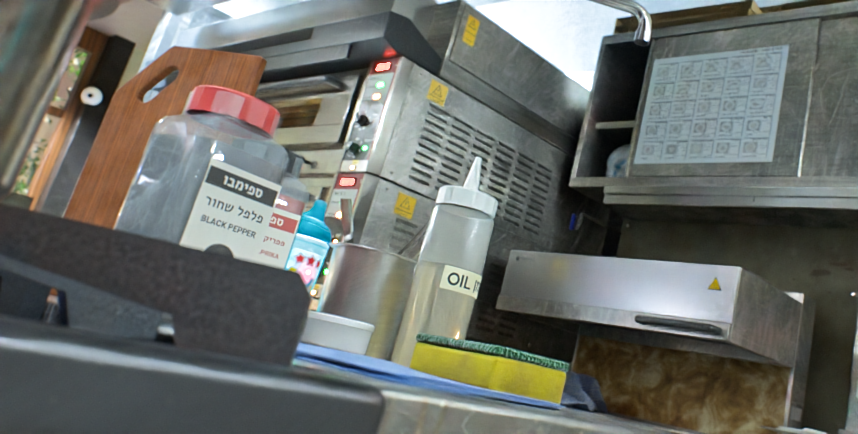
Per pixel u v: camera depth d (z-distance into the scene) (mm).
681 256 2898
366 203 2186
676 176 2540
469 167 2500
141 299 327
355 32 2339
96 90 6378
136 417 245
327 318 729
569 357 2889
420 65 2349
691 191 2459
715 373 2413
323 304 848
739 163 2417
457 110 2462
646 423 2490
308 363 413
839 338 2454
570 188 2906
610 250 3107
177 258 335
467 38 2500
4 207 324
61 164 6202
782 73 2442
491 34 2587
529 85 2733
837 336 2460
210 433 263
